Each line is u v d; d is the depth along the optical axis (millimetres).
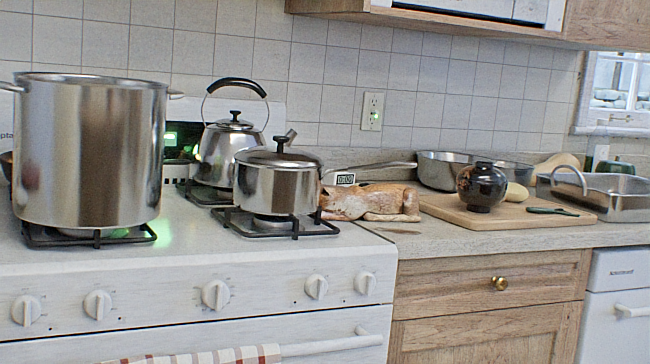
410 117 2106
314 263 1280
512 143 2320
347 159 2018
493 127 2267
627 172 2257
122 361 1085
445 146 2191
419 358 1525
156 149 1180
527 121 2332
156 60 1716
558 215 1707
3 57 1557
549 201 1890
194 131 1715
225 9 1772
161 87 1163
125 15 1661
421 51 2077
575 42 1936
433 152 2141
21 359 1060
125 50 1677
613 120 2635
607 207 1783
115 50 1666
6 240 1159
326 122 1974
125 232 1264
